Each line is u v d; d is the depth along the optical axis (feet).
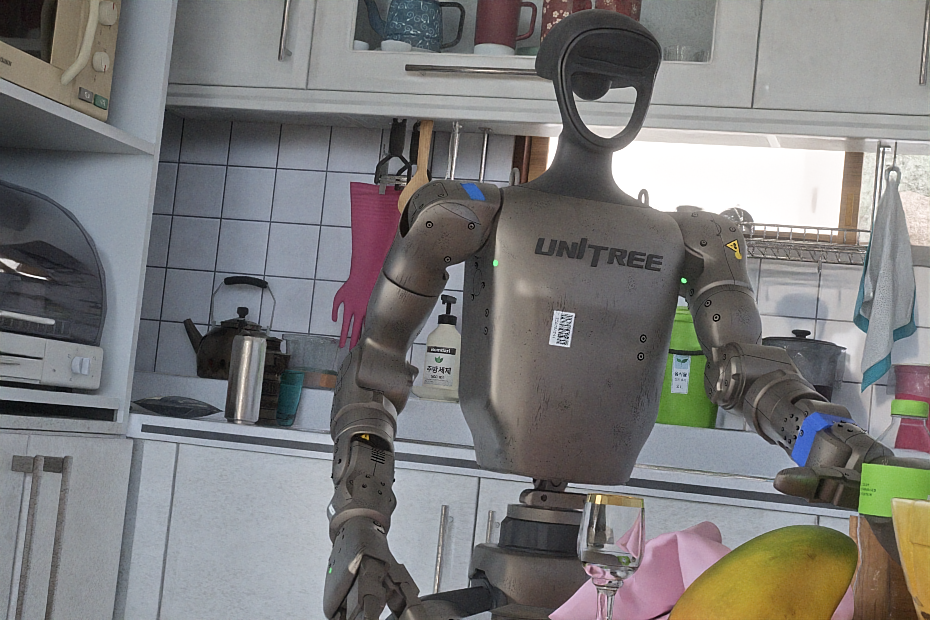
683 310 9.146
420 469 7.910
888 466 4.054
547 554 5.207
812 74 8.472
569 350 5.165
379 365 5.376
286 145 10.459
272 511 8.138
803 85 8.479
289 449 8.109
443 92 9.052
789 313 9.462
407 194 9.331
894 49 8.366
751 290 5.378
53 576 7.380
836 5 8.471
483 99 8.973
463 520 7.864
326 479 8.074
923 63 8.193
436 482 7.920
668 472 7.573
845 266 9.398
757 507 7.442
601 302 5.178
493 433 5.220
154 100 8.407
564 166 5.382
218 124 10.609
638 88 5.425
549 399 5.158
